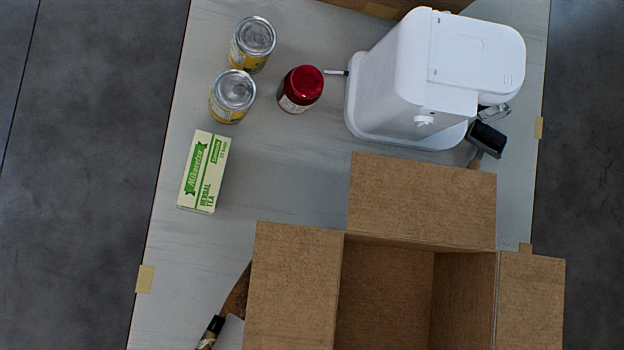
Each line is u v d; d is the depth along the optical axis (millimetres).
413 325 1137
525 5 1291
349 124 1142
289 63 1151
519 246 1215
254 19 1034
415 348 1132
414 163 945
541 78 1277
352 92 1135
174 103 1090
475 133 1194
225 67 1121
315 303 871
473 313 992
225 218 1086
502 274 942
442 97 934
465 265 1040
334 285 877
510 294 943
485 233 950
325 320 869
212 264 1070
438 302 1120
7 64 1845
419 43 921
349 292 1116
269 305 862
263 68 1138
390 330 1125
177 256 1058
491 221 957
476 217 952
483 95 976
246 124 1116
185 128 1089
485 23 952
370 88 1050
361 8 1137
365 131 1118
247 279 1073
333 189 1140
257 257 870
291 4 1167
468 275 1025
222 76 1008
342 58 1178
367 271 1129
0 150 1810
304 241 881
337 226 1133
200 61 1111
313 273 876
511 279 947
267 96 1133
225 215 1087
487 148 1187
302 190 1126
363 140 1166
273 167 1118
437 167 954
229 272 1076
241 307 1063
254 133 1118
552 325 965
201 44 1115
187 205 999
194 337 1048
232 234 1085
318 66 1164
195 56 1110
